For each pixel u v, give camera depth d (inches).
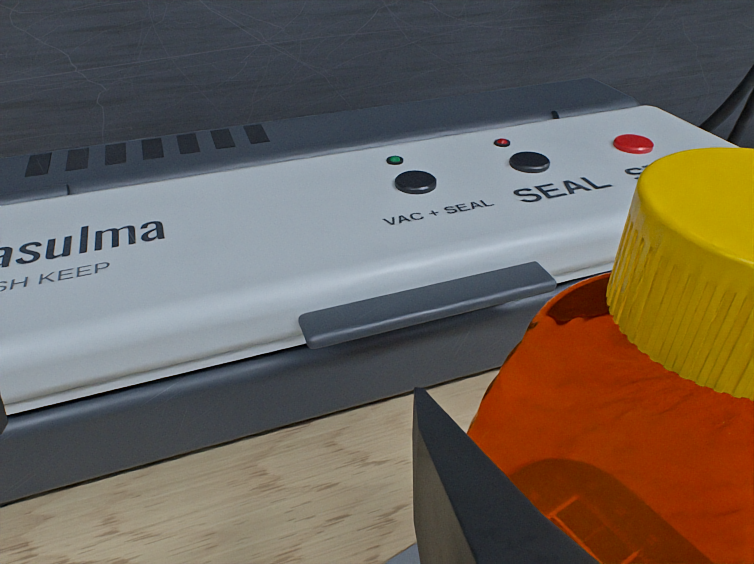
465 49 17.37
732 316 3.16
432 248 8.86
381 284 8.55
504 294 8.68
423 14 16.36
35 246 9.00
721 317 3.21
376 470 9.35
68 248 8.92
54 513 8.81
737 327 3.19
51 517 8.76
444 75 17.61
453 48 17.22
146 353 7.82
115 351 7.64
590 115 13.05
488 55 17.72
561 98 14.04
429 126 12.74
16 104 14.28
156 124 15.64
